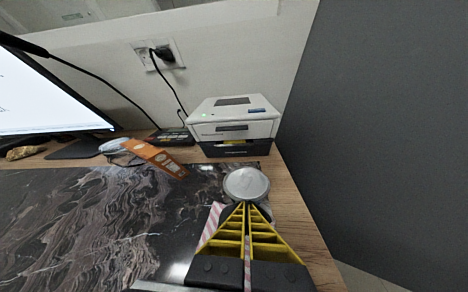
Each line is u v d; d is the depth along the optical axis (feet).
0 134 1.320
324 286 0.439
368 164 0.565
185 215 0.698
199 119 0.709
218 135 0.826
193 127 0.761
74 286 0.494
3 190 1.022
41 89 0.854
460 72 0.316
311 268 0.479
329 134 0.801
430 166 0.378
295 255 0.202
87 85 1.345
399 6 0.423
